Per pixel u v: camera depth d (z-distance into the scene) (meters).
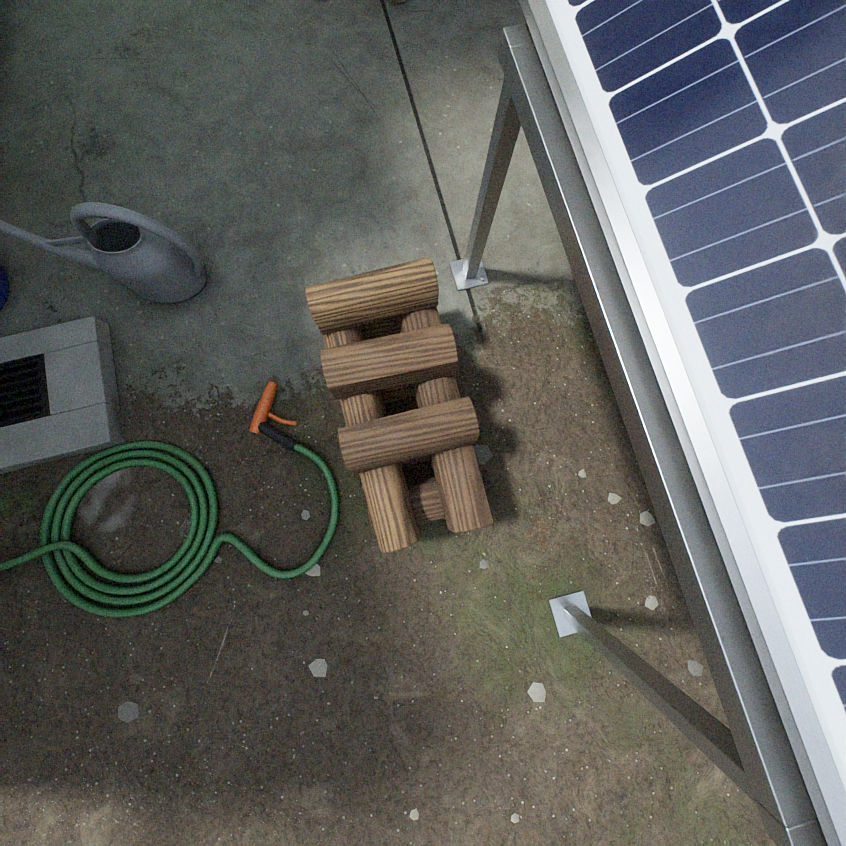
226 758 0.749
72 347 0.833
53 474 0.833
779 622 0.281
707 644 0.338
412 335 0.616
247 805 0.737
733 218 0.306
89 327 0.840
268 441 0.845
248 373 0.872
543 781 0.745
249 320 0.892
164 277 0.806
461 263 0.911
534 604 0.796
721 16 0.315
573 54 0.359
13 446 0.799
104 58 1.004
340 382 0.610
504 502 0.828
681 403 0.311
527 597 0.798
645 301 0.324
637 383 0.356
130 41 1.013
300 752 0.751
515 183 0.950
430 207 0.939
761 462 0.292
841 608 0.271
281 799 0.739
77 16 1.025
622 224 0.334
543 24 0.368
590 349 0.881
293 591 0.798
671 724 0.761
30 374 0.869
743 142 0.306
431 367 0.620
